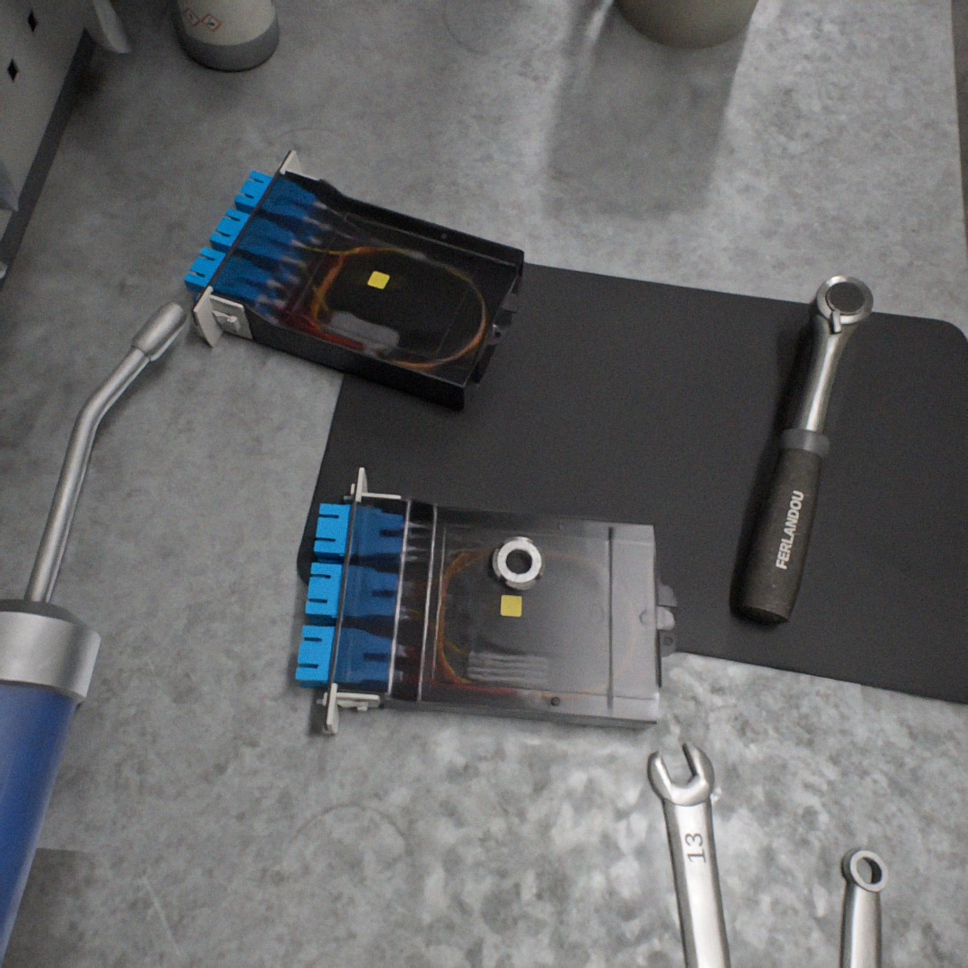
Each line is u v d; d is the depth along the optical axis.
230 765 0.436
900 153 0.628
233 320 0.519
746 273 0.581
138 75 0.619
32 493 0.490
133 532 0.484
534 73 0.644
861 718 0.464
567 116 0.630
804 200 0.608
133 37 0.633
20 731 0.390
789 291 0.577
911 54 0.666
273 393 0.525
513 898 0.419
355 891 0.417
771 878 0.430
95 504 0.489
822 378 0.501
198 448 0.507
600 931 0.416
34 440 0.503
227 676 0.454
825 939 0.421
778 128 0.634
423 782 0.438
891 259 0.591
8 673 0.392
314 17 0.653
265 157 0.599
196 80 0.621
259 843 0.423
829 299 0.512
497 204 0.594
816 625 0.478
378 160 0.604
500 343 0.543
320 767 0.438
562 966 0.410
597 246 0.584
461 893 0.419
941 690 0.468
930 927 0.427
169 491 0.495
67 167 0.584
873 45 0.669
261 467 0.504
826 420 0.532
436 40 0.652
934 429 0.533
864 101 0.647
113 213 0.571
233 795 0.431
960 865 0.439
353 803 0.432
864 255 0.591
